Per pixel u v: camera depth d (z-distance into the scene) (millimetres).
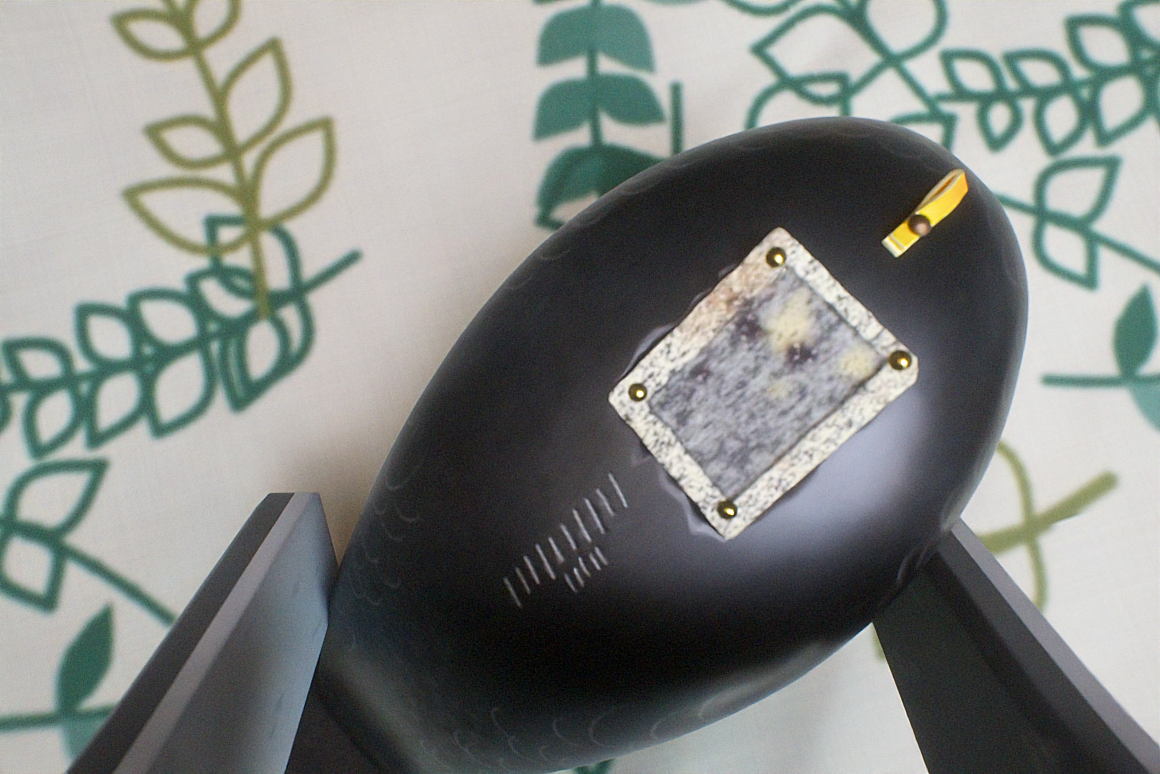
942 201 81
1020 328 86
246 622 87
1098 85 156
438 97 154
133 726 71
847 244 82
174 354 146
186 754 73
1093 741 70
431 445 95
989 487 144
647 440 83
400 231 150
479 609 93
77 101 153
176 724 71
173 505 142
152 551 140
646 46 156
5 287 147
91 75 154
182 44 155
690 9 157
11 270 148
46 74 154
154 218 150
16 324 146
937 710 93
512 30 156
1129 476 144
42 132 152
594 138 153
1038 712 74
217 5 156
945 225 83
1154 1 158
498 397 91
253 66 155
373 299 148
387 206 151
